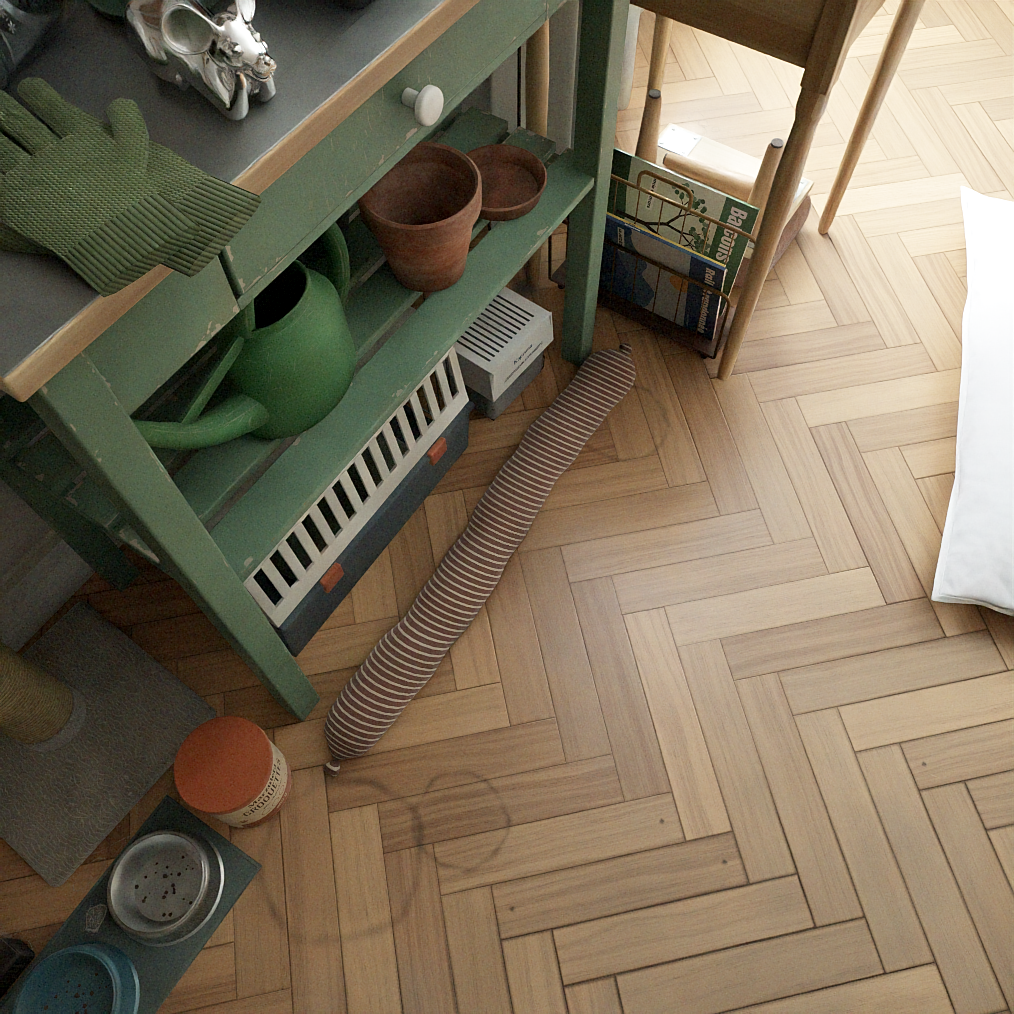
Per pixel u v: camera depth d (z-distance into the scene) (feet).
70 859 3.629
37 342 1.694
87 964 3.470
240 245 2.127
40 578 4.046
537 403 4.824
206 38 1.848
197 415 2.732
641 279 4.810
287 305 3.219
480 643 4.154
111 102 1.933
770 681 4.054
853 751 3.897
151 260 1.730
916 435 4.705
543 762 3.883
